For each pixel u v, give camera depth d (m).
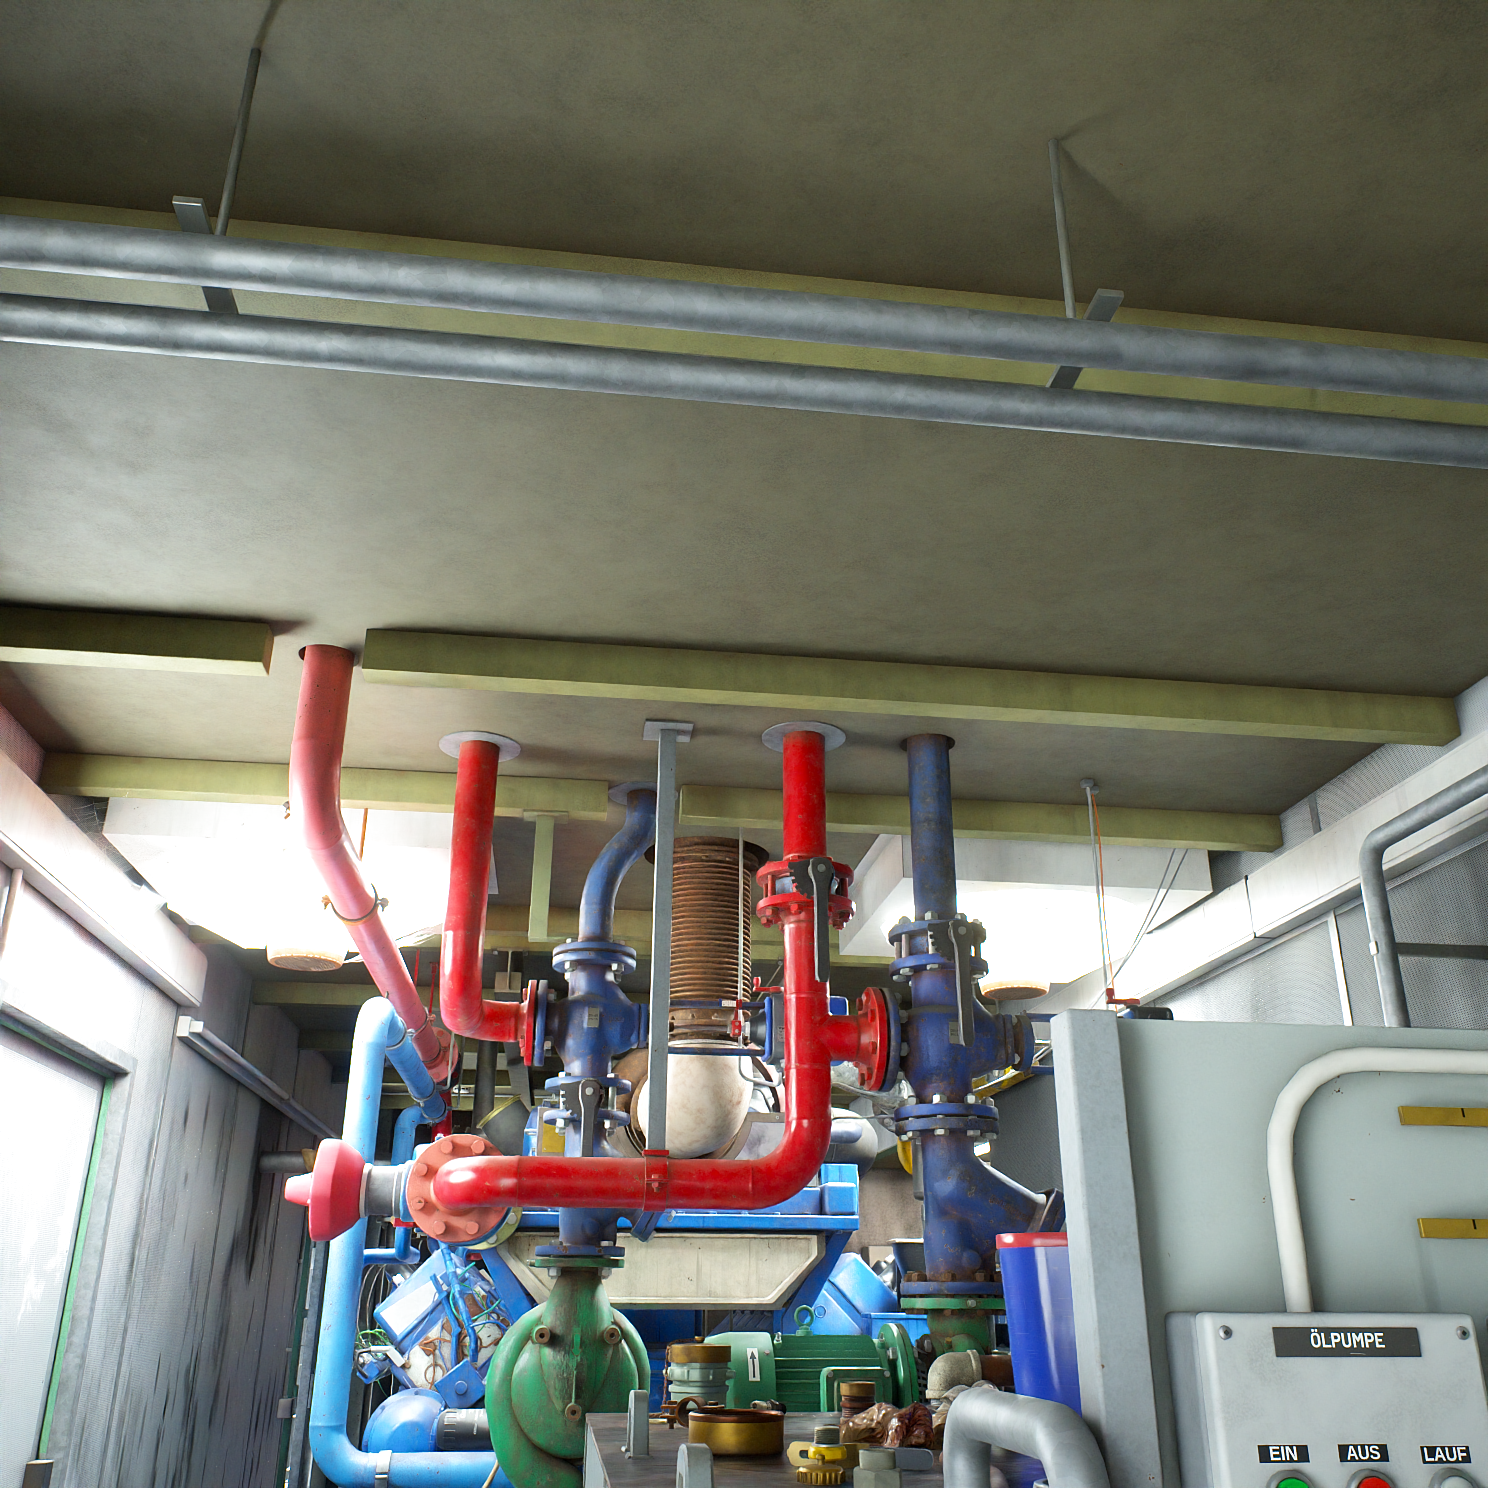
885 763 3.028
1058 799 3.239
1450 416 1.710
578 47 1.306
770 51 1.310
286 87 1.351
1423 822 2.420
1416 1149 0.905
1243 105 1.366
